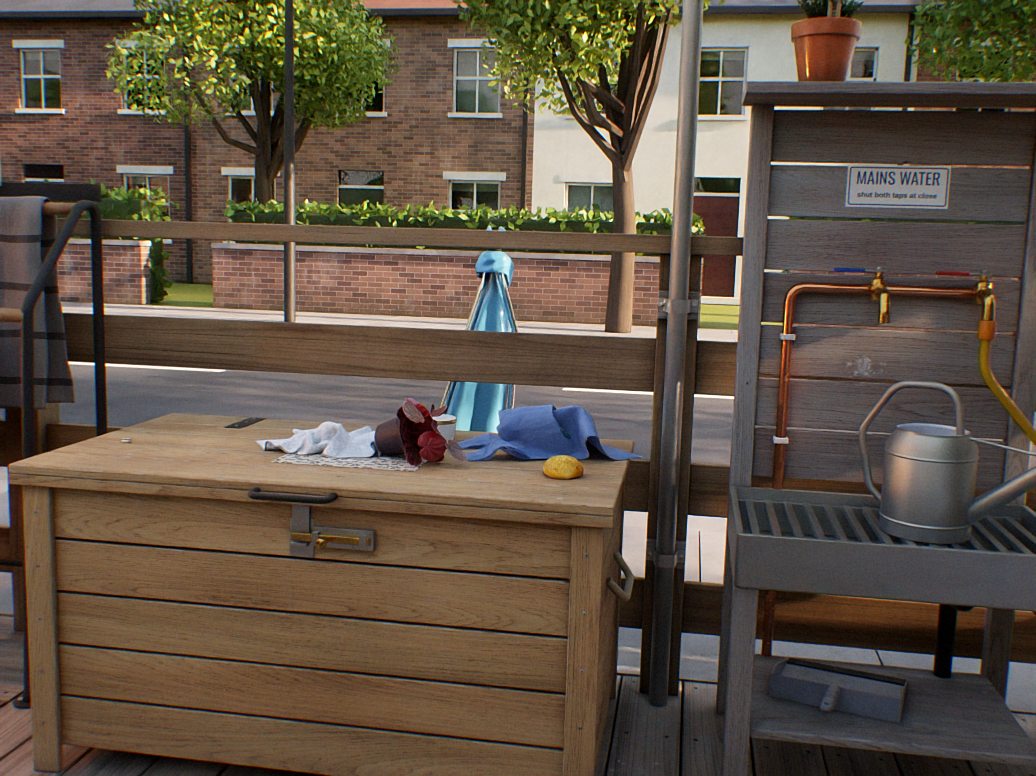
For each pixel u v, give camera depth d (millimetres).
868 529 2117
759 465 2181
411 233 2272
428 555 1759
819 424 2149
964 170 2037
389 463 1930
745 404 2154
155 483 1796
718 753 2075
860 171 2069
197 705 1872
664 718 2222
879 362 2112
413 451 1923
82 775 1918
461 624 1766
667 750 2081
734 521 1914
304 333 2401
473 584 1753
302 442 1991
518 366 2327
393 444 1953
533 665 1754
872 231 2081
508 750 1783
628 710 2255
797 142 2082
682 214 2127
